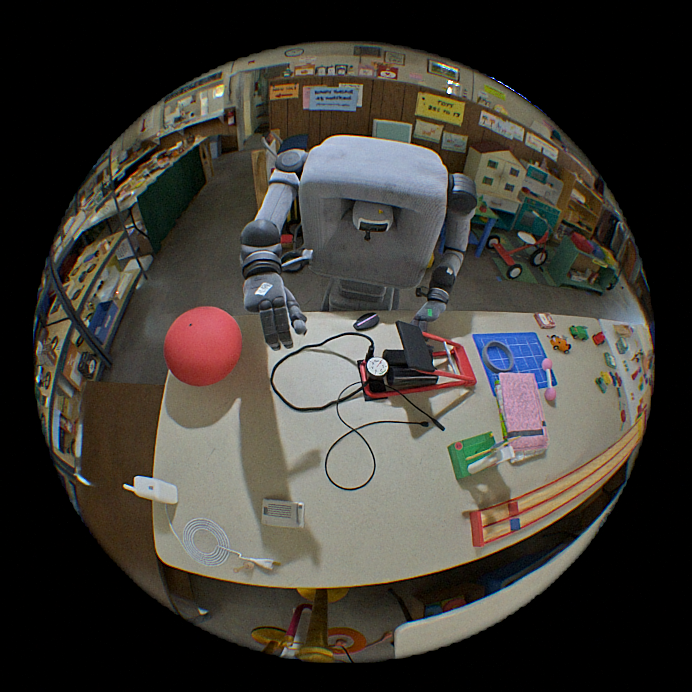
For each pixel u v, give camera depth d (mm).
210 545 478
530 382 705
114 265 1943
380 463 624
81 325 1136
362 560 492
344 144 689
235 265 2073
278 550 495
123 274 1829
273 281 401
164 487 478
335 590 923
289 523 514
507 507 541
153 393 983
